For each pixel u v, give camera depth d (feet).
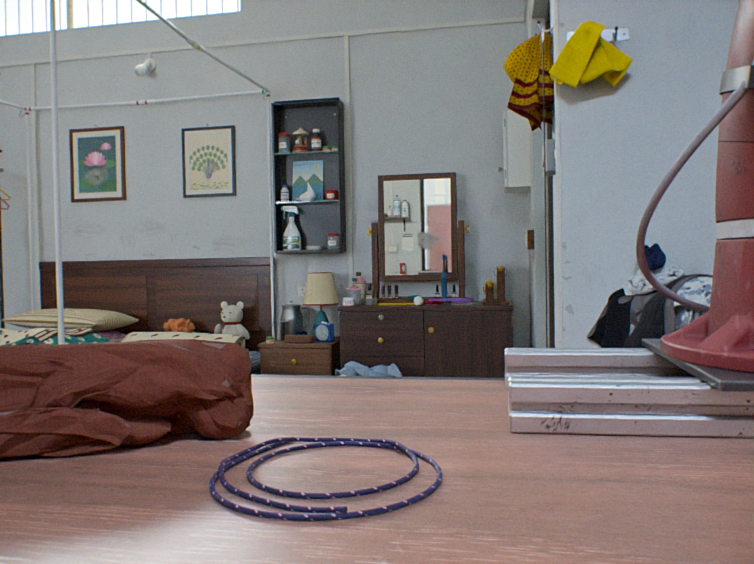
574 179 5.807
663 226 5.685
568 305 5.852
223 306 12.054
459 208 11.773
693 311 4.854
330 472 1.090
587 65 5.530
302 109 12.216
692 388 1.245
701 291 4.787
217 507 0.939
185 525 0.875
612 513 0.888
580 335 5.841
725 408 1.251
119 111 12.913
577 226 5.816
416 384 1.858
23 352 1.190
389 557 0.770
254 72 12.384
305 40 12.186
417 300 10.739
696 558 0.747
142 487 1.029
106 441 1.213
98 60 12.962
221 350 1.300
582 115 5.777
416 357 10.610
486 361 10.409
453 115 11.739
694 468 1.068
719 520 0.854
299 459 1.165
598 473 1.056
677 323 4.893
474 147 11.691
